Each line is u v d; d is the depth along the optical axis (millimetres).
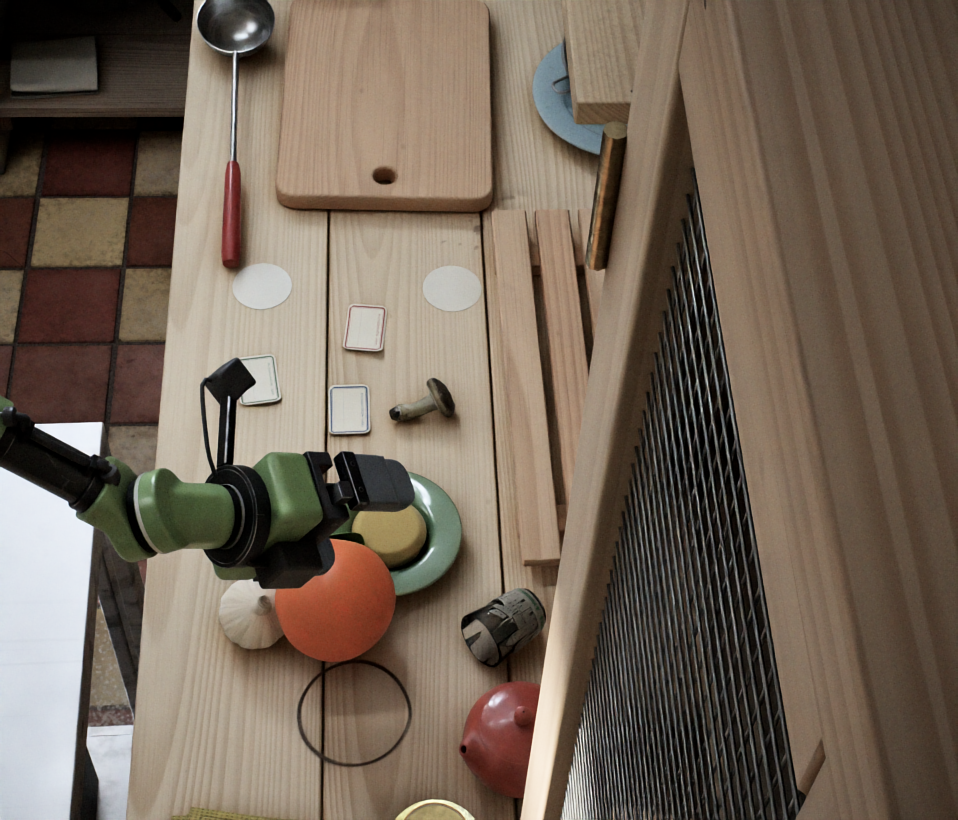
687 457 584
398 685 1365
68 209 2752
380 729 1342
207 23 1785
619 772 599
